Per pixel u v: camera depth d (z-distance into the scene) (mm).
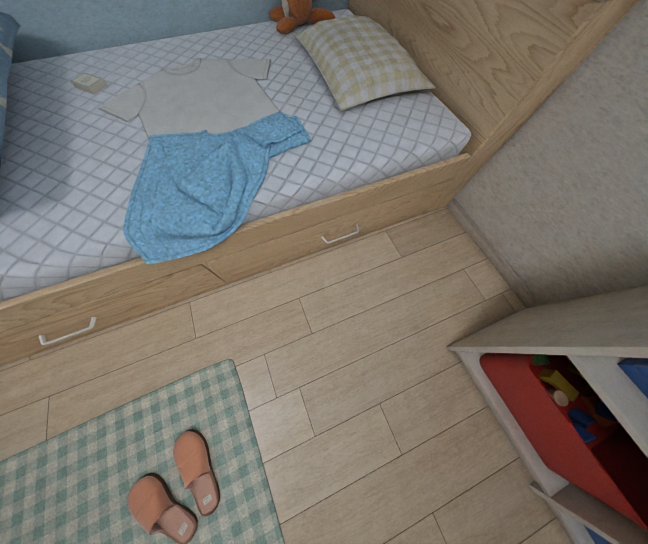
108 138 627
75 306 606
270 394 735
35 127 641
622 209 552
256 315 840
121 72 760
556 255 717
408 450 681
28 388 731
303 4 826
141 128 646
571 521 575
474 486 649
